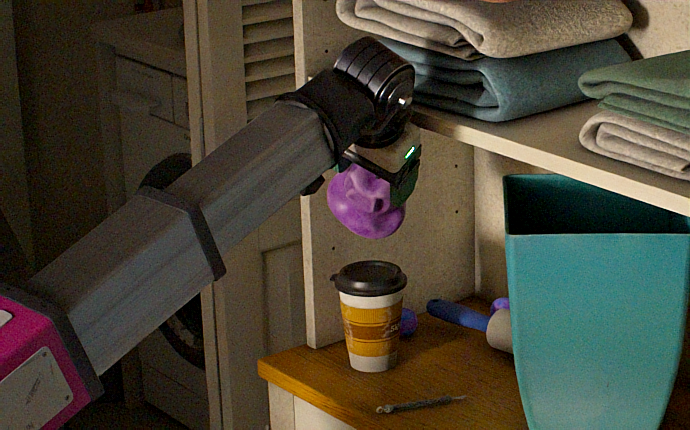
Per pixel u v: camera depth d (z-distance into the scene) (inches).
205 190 64.98
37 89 147.29
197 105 89.97
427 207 89.09
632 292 71.24
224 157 66.62
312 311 85.67
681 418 78.90
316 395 81.77
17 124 140.24
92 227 154.66
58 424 60.42
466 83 75.08
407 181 75.79
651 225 78.19
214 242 64.56
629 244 70.41
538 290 71.13
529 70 74.70
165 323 140.80
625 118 68.84
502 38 72.95
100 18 149.85
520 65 74.65
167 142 137.16
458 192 90.32
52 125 149.21
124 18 141.03
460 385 82.36
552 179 77.44
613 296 71.30
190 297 64.37
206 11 87.15
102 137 142.91
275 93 91.13
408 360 85.10
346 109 68.68
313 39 81.41
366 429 79.20
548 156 70.16
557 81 75.29
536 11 75.10
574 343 72.12
